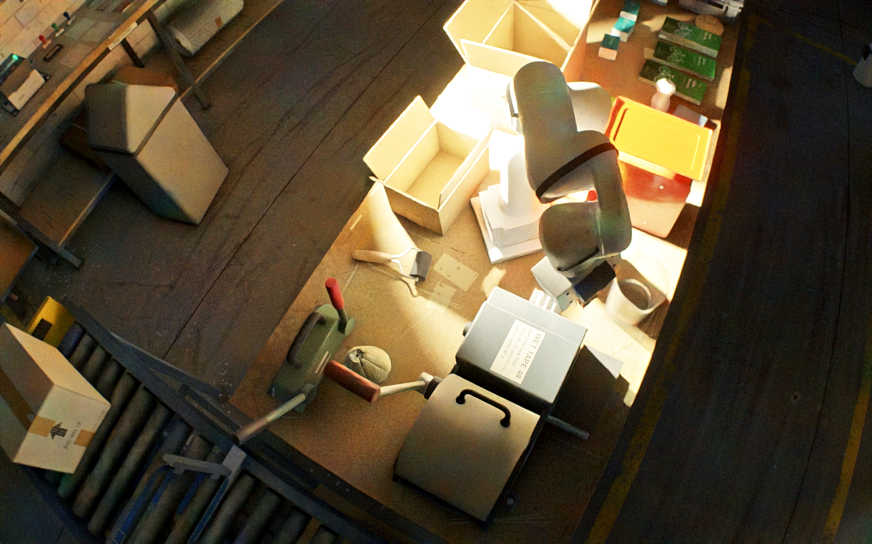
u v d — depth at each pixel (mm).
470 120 1157
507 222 1089
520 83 656
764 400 1708
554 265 664
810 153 2226
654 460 1675
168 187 2104
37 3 2018
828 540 1394
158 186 2075
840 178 2135
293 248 2270
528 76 646
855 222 2008
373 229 1226
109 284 2302
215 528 940
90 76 2579
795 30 2712
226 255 2295
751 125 2345
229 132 2691
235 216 2398
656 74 1367
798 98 2414
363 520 1434
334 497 1475
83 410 1002
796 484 1530
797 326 1824
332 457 980
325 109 2674
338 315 1046
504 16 1261
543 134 628
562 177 620
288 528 933
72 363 1163
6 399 890
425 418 749
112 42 2028
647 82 1369
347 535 907
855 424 1583
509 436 729
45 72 1940
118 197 2581
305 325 968
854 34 2684
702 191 1180
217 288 2216
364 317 1120
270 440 1865
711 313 1908
